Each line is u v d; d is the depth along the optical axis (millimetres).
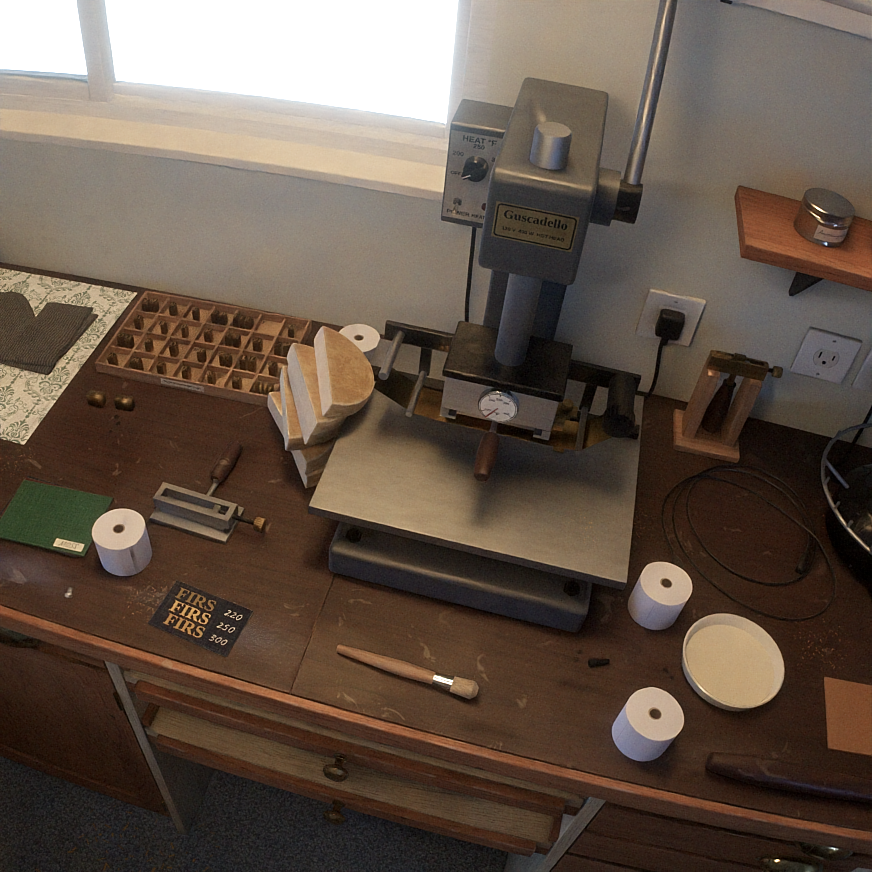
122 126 1275
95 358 1344
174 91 1268
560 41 968
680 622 1038
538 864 1266
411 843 1700
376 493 1040
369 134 1216
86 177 1329
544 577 1022
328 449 1153
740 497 1175
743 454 1231
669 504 1165
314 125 1232
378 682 983
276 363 1300
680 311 1183
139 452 1213
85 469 1190
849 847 864
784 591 1068
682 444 1225
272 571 1083
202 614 1035
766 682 974
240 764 1257
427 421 1122
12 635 1128
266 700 976
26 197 1394
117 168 1300
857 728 931
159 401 1281
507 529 1006
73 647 1035
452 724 948
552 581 1018
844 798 862
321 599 1057
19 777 1769
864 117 903
